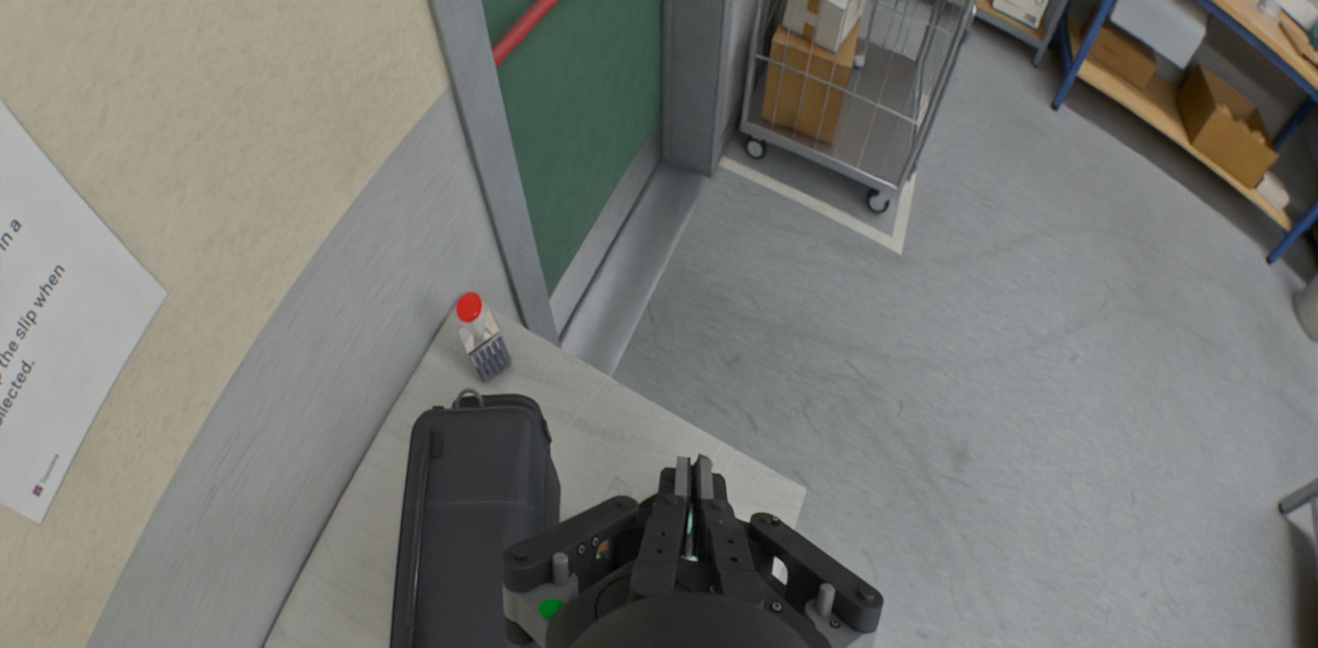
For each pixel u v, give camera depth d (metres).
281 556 0.594
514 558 0.155
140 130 0.303
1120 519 1.459
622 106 1.616
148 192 0.325
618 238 1.942
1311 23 1.518
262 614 0.579
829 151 1.919
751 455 1.596
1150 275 1.918
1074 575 1.393
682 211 1.997
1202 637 1.252
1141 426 1.603
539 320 1.093
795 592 0.170
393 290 0.674
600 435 0.709
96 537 0.337
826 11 1.626
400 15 0.524
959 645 1.335
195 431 0.431
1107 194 2.128
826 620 0.154
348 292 0.595
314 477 0.623
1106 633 1.305
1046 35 2.401
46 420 0.275
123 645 0.377
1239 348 1.750
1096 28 1.983
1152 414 1.622
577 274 1.726
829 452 1.597
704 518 0.190
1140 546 1.412
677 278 1.871
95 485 0.330
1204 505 1.452
